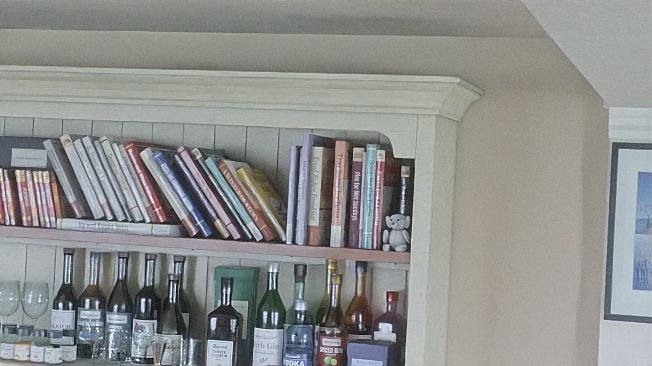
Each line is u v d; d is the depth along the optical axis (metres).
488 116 3.283
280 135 3.427
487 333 3.271
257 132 3.446
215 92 3.155
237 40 3.484
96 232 3.289
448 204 3.223
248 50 3.475
